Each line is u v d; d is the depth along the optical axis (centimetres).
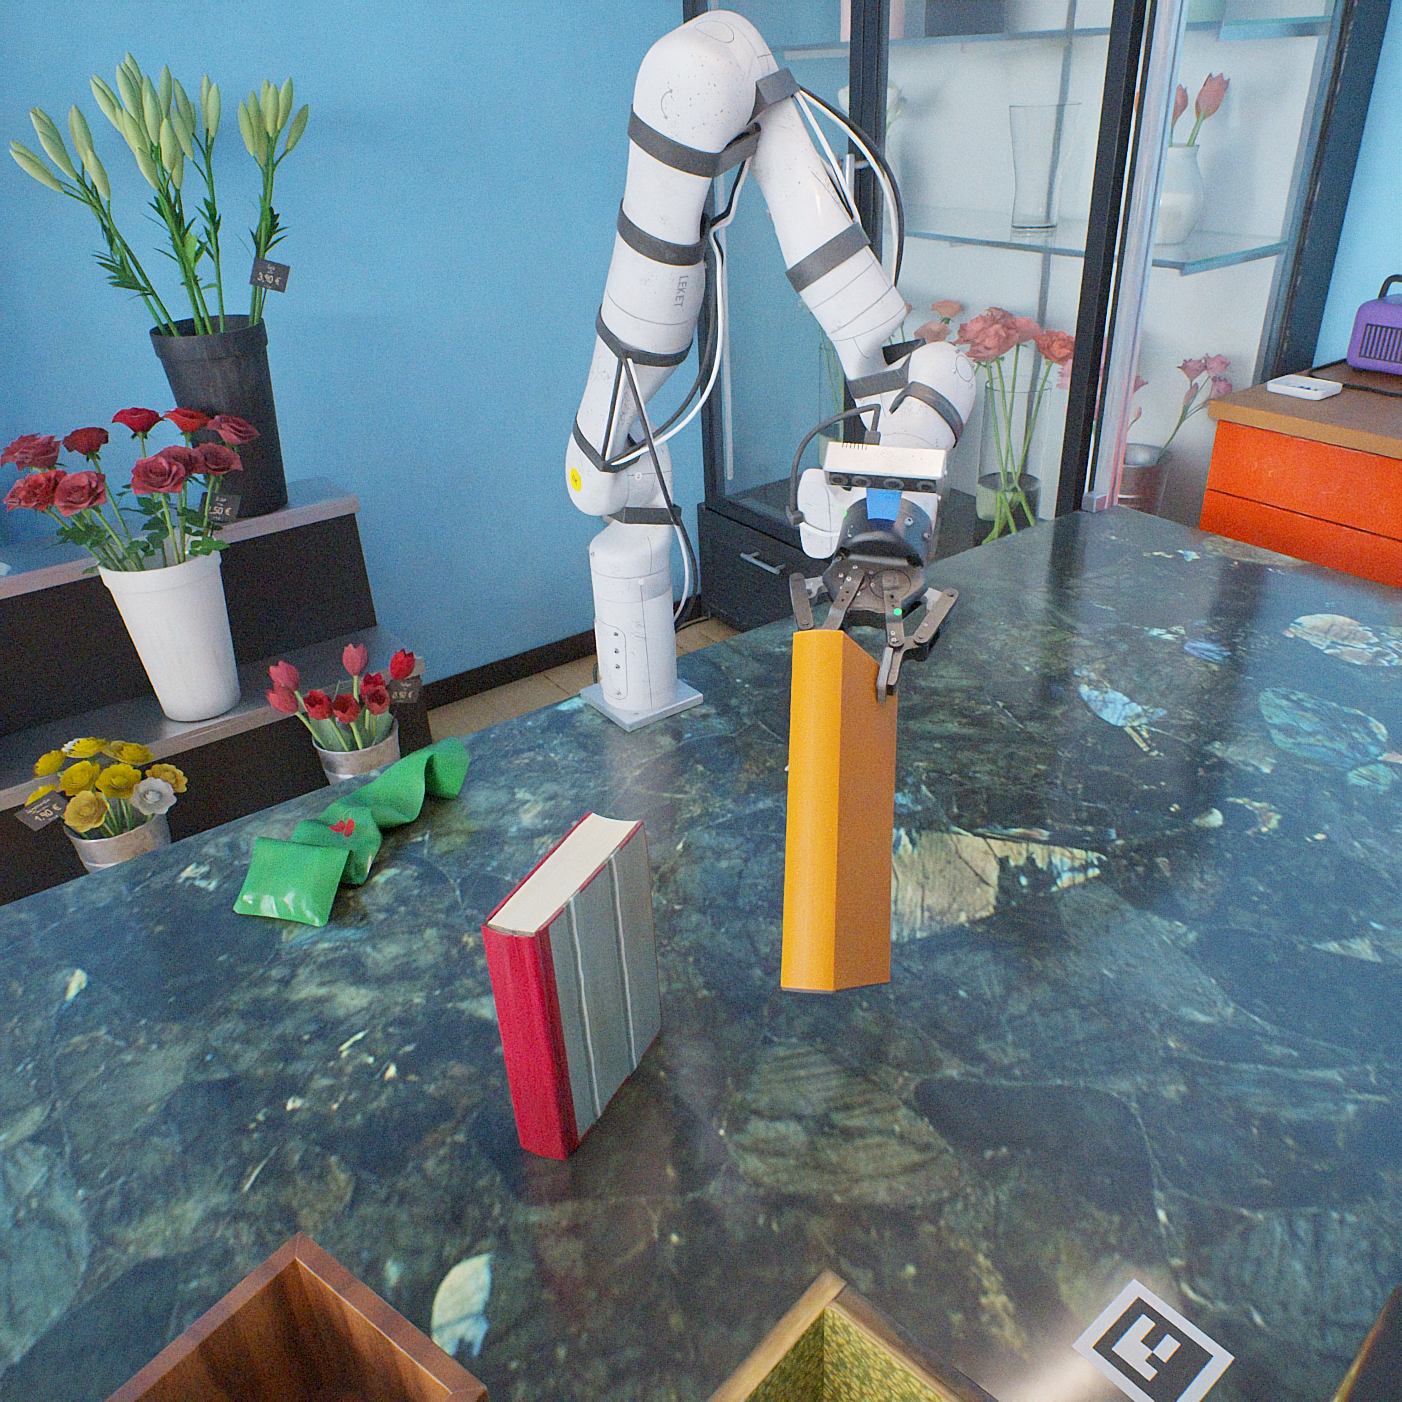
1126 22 174.9
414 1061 91.9
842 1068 89.3
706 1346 70.6
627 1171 81.9
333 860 108.4
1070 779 122.5
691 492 322.9
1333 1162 80.0
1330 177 212.5
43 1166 84.6
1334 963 96.8
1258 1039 90.0
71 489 176.6
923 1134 83.5
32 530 230.6
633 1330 71.7
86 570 189.6
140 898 111.9
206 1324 60.1
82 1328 73.5
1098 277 192.6
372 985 99.7
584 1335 71.6
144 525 188.0
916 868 110.5
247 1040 94.7
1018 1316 71.4
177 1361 58.4
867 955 81.1
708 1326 71.7
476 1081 89.8
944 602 88.0
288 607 230.0
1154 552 174.7
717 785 124.5
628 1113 86.4
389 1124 86.5
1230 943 99.5
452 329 264.9
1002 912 104.3
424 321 260.4
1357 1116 83.2
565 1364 70.0
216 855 117.5
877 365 104.2
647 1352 70.4
